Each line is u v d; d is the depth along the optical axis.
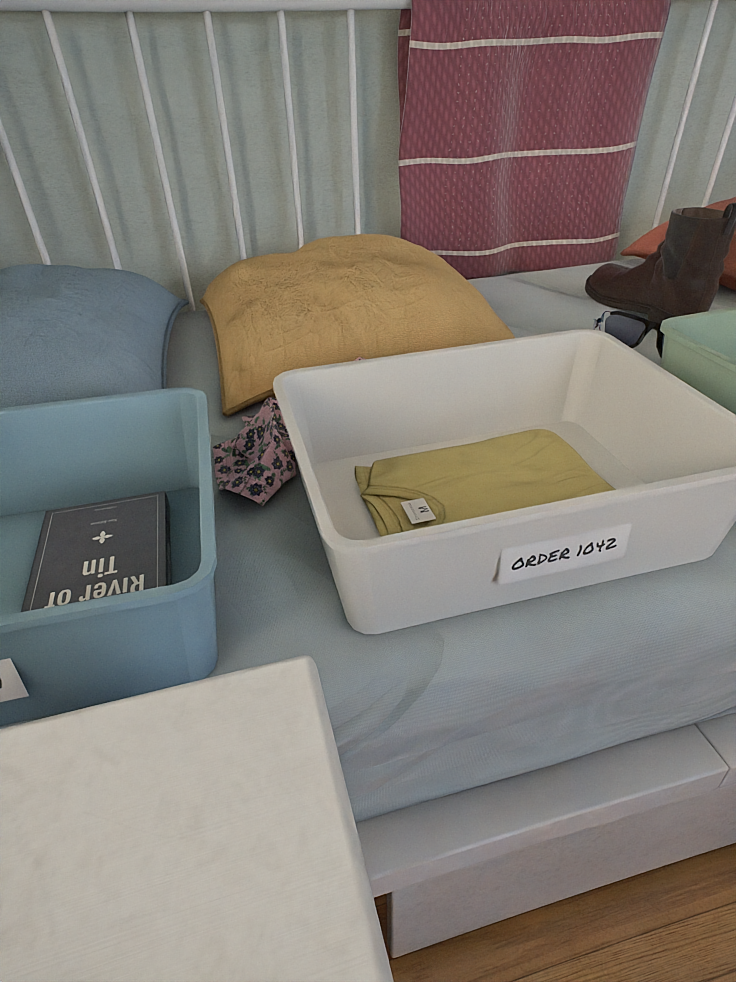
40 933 0.140
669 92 1.214
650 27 1.055
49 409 0.566
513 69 1.035
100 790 0.165
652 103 1.217
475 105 1.033
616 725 0.552
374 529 0.579
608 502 0.440
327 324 0.776
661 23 1.060
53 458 0.590
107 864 0.151
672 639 0.510
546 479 0.619
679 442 0.578
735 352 0.746
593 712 0.527
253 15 0.973
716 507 0.492
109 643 0.397
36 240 1.012
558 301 1.062
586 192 1.185
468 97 1.026
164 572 0.507
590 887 0.769
